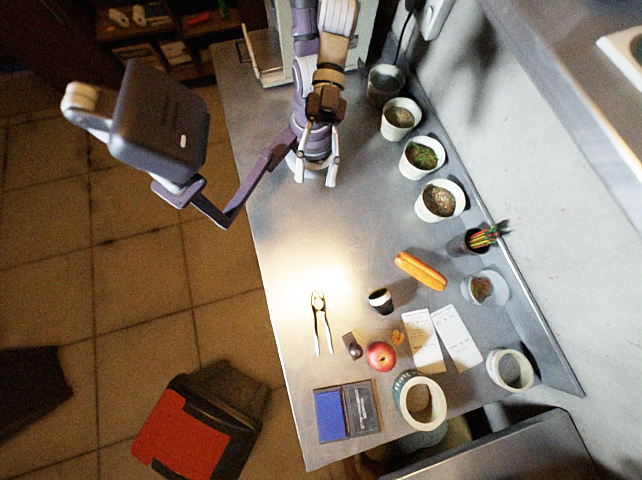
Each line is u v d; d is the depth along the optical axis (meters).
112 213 1.528
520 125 0.434
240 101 0.732
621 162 0.147
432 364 0.533
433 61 0.595
